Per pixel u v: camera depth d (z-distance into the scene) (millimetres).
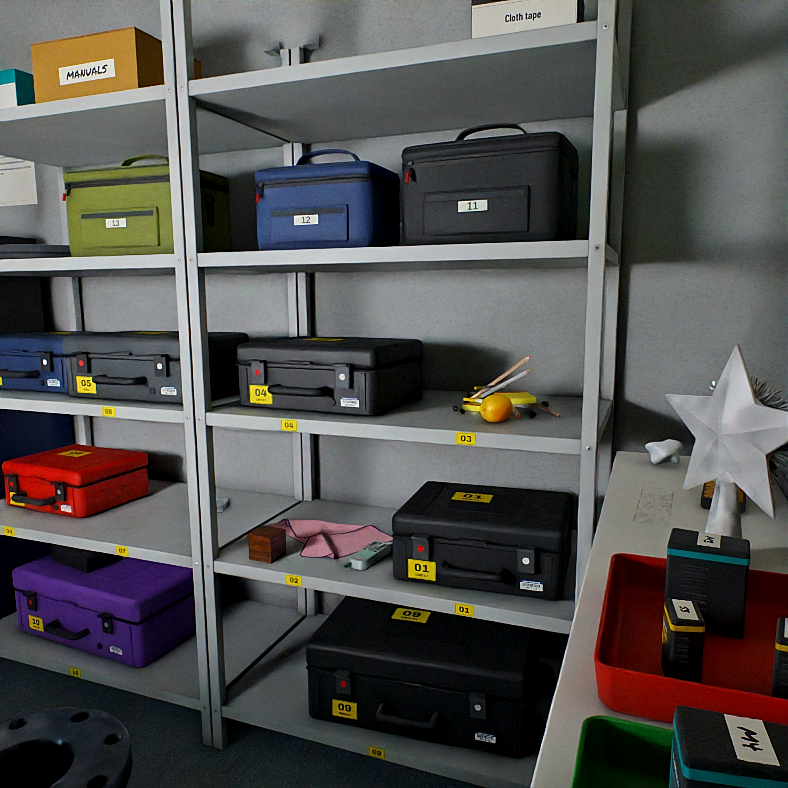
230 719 1778
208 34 1968
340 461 2022
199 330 1492
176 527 1808
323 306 1964
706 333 1599
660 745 359
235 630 2009
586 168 1642
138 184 1618
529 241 1306
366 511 1930
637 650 496
